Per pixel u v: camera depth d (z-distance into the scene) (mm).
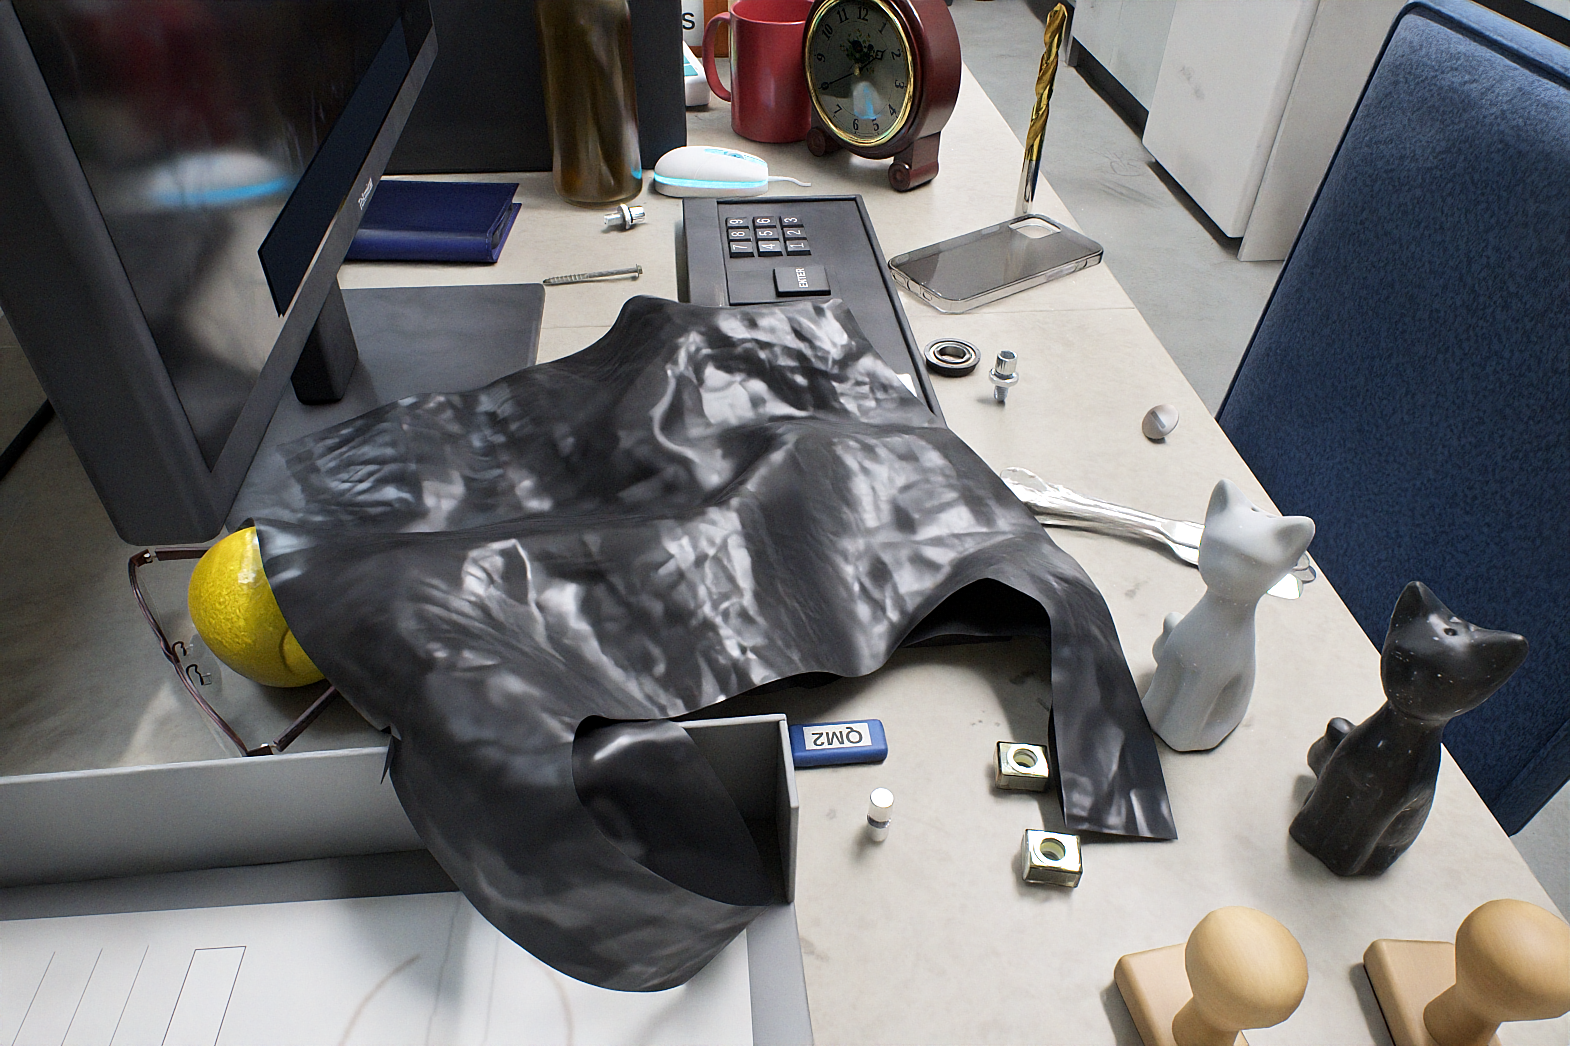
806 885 383
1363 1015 351
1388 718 359
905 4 757
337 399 583
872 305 673
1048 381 637
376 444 544
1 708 436
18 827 351
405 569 389
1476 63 667
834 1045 340
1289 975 286
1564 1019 351
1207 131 2422
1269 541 373
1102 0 3034
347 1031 334
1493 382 651
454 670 345
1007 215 811
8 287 285
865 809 407
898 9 760
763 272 697
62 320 292
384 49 582
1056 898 381
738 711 442
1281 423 854
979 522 504
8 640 464
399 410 562
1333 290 791
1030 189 788
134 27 309
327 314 566
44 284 285
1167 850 396
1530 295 621
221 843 369
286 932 359
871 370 584
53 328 294
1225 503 386
